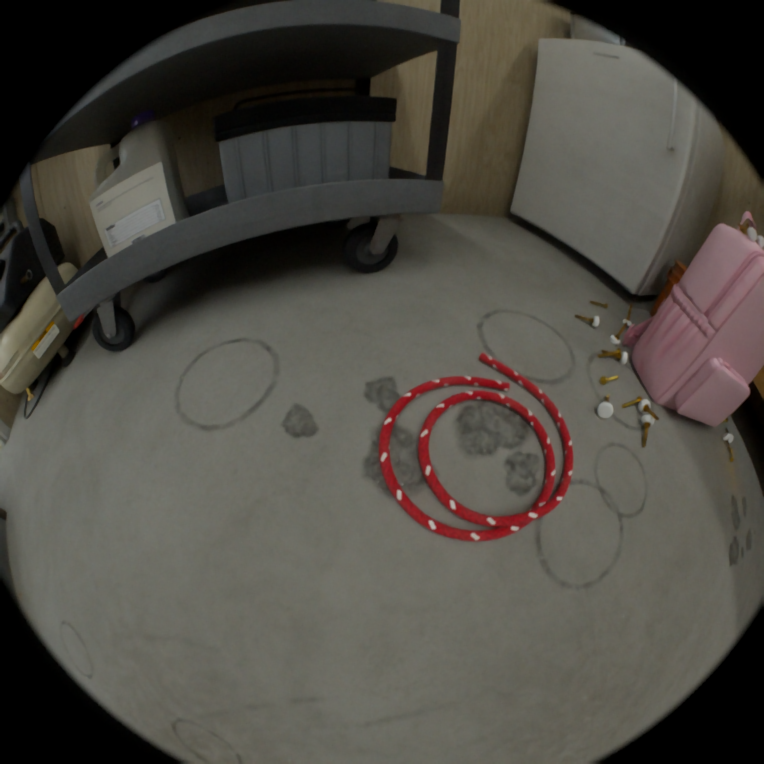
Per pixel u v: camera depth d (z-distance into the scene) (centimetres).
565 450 26.2
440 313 40.4
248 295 42.6
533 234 75.4
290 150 25.2
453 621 16.7
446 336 37.2
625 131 23.1
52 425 22.5
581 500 23.2
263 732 6.9
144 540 17.6
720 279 14.5
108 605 10.8
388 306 40.8
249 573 18.2
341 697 11.6
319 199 29.2
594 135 32.2
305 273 47.1
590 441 27.7
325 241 57.2
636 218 37.3
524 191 66.9
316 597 17.7
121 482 20.8
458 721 9.5
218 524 20.5
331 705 10.8
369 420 28.6
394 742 7.9
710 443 26.6
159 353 33.7
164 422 26.5
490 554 20.5
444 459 26.2
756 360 13.8
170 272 52.2
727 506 17.8
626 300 54.5
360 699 11.6
